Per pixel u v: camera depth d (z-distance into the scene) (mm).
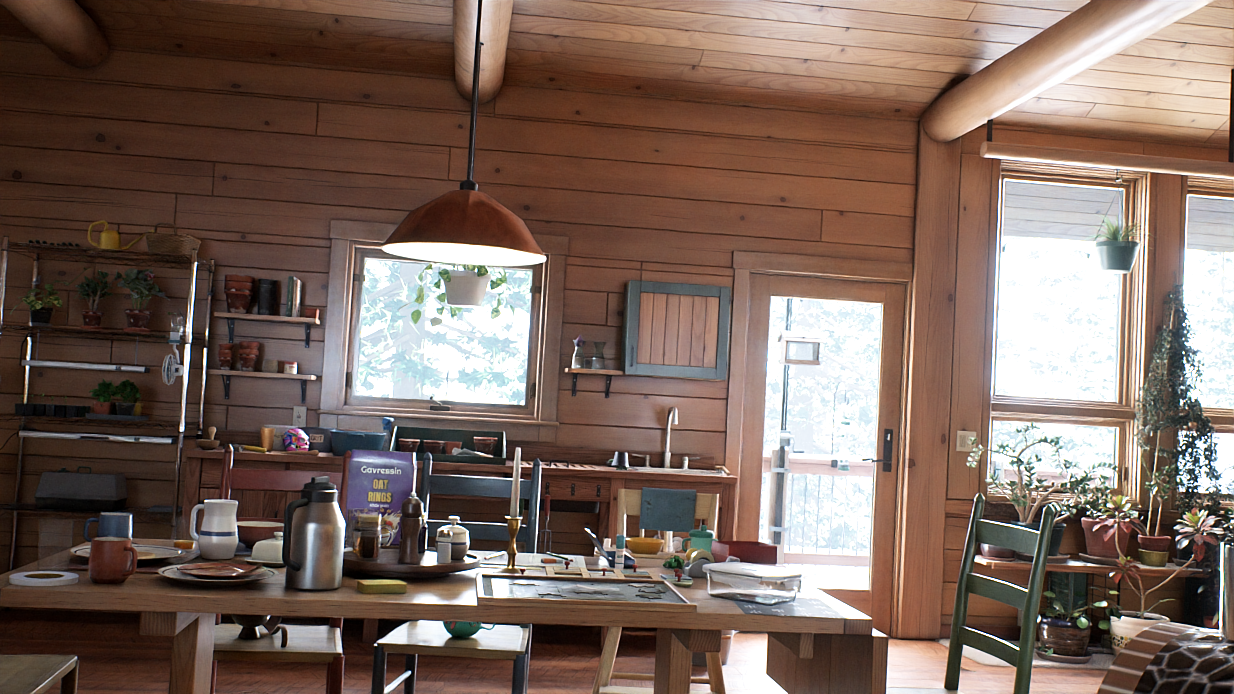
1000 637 6905
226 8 6164
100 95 6414
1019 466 6783
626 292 6637
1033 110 6929
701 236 6803
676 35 6346
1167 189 7147
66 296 6347
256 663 5320
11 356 6298
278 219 6505
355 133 6579
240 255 6471
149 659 5282
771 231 6856
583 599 2777
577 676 5418
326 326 6493
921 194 6934
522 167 6688
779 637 3072
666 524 4244
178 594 2606
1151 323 7107
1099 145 7138
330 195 6546
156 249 6018
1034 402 7056
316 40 6387
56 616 6116
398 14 6202
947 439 6888
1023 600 3171
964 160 6991
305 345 6487
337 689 3486
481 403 6677
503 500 6018
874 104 6880
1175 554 7085
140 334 5916
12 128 6349
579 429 6665
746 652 6183
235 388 6437
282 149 6524
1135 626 6279
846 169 6931
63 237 6358
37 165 6357
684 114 6821
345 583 2885
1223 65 6561
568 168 6721
